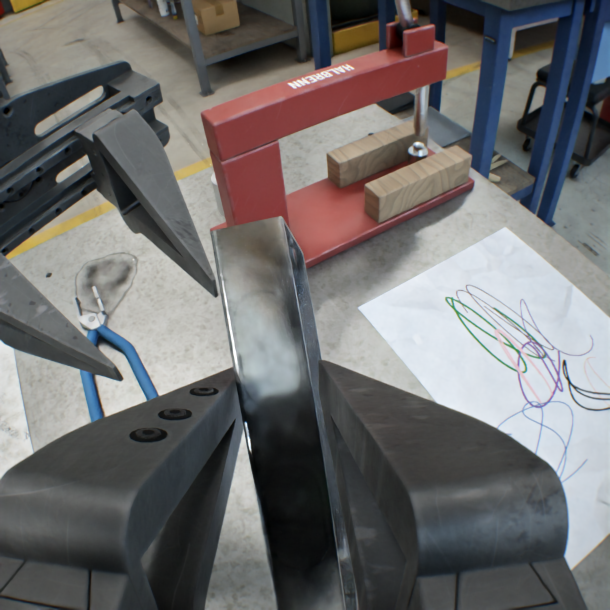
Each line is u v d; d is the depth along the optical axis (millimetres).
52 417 448
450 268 484
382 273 496
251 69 2703
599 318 411
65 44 3778
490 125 1037
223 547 348
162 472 65
